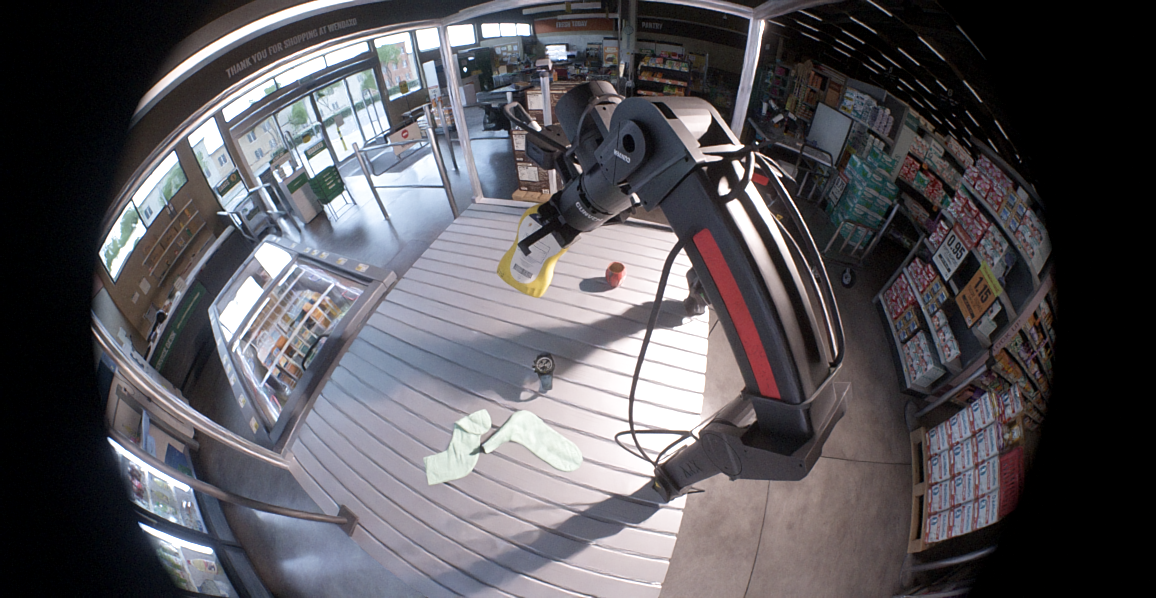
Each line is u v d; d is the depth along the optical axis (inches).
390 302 32.51
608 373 25.58
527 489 19.41
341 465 19.17
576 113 7.91
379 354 27.13
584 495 19.08
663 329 28.35
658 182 6.34
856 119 75.07
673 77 107.24
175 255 53.26
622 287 32.30
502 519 17.84
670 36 316.93
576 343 27.67
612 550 16.52
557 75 148.80
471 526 17.34
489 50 286.74
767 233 5.58
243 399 22.36
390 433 21.78
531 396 24.39
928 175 57.69
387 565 14.11
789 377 5.26
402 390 24.58
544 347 27.49
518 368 26.13
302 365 26.32
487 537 16.86
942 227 34.46
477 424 22.51
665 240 37.38
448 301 31.57
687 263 34.40
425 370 26.01
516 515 18.45
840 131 83.22
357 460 19.75
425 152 167.13
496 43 276.28
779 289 5.35
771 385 5.88
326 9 5.49
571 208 11.02
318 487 17.27
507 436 22.02
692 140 5.17
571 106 7.89
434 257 36.78
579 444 21.67
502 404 24.30
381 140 202.65
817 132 107.39
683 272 33.40
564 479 20.31
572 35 363.12
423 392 24.56
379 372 25.76
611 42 288.84
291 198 106.14
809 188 109.86
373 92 185.69
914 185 66.83
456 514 18.20
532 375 25.66
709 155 5.28
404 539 15.92
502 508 18.40
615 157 6.87
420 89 238.96
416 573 14.17
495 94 137.70
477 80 280.53
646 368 25.74
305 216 118.69
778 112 100.79
